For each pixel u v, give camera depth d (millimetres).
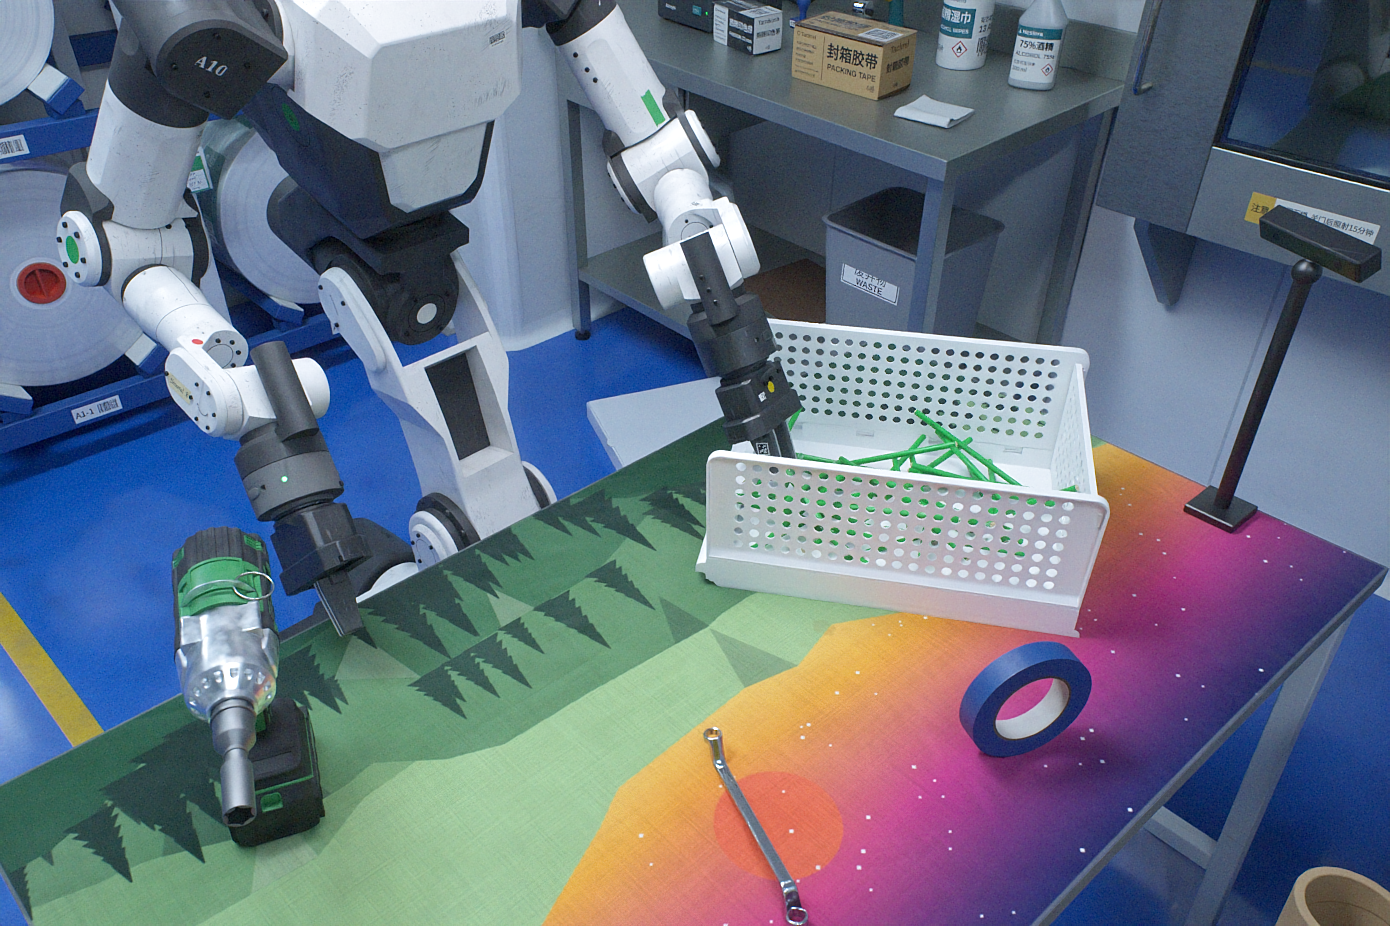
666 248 1310
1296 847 1960
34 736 2135
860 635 1268
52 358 2700
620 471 1510
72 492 2709
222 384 1163
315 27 1167
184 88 1139
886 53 2300
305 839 1059
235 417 1170
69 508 2661
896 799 1094
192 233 1325
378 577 1973
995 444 1495
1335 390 2379
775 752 1137
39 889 1025
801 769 1121
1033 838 1063
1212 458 2630
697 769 1120
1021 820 1078
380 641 1259
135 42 1131
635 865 1036
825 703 1189
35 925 999
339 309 1495
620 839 1057
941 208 2184
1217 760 2099
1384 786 2064
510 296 3181
